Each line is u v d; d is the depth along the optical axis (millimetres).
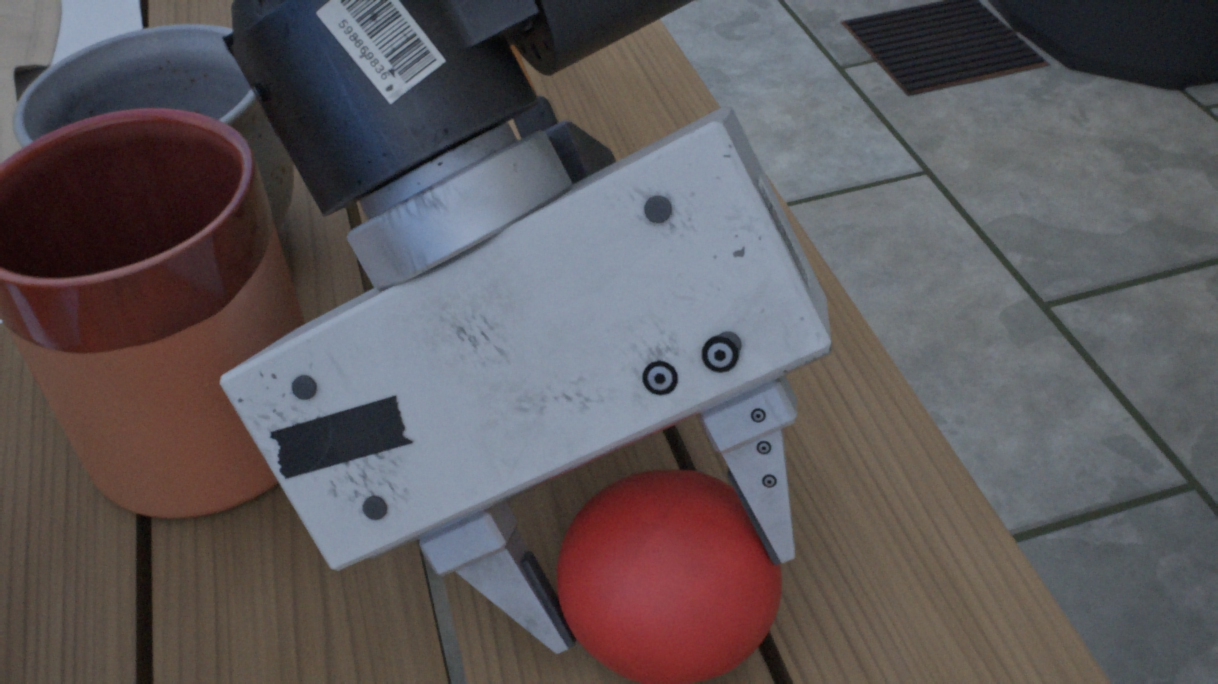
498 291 265
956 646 319
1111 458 1285
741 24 2016
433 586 1217
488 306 267
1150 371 1376
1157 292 1472
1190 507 1230
